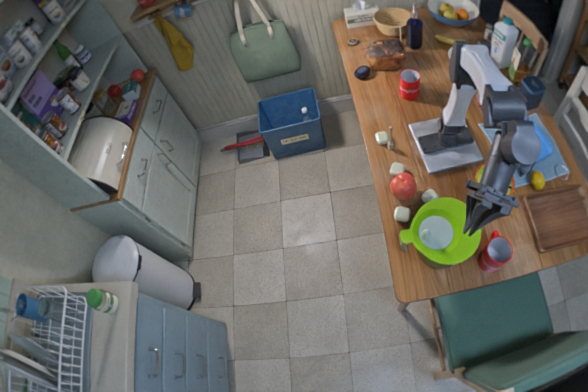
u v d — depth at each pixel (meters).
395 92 1.214
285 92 2.037
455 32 1.315
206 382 1.224
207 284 1.843
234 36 1.570
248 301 1.736
